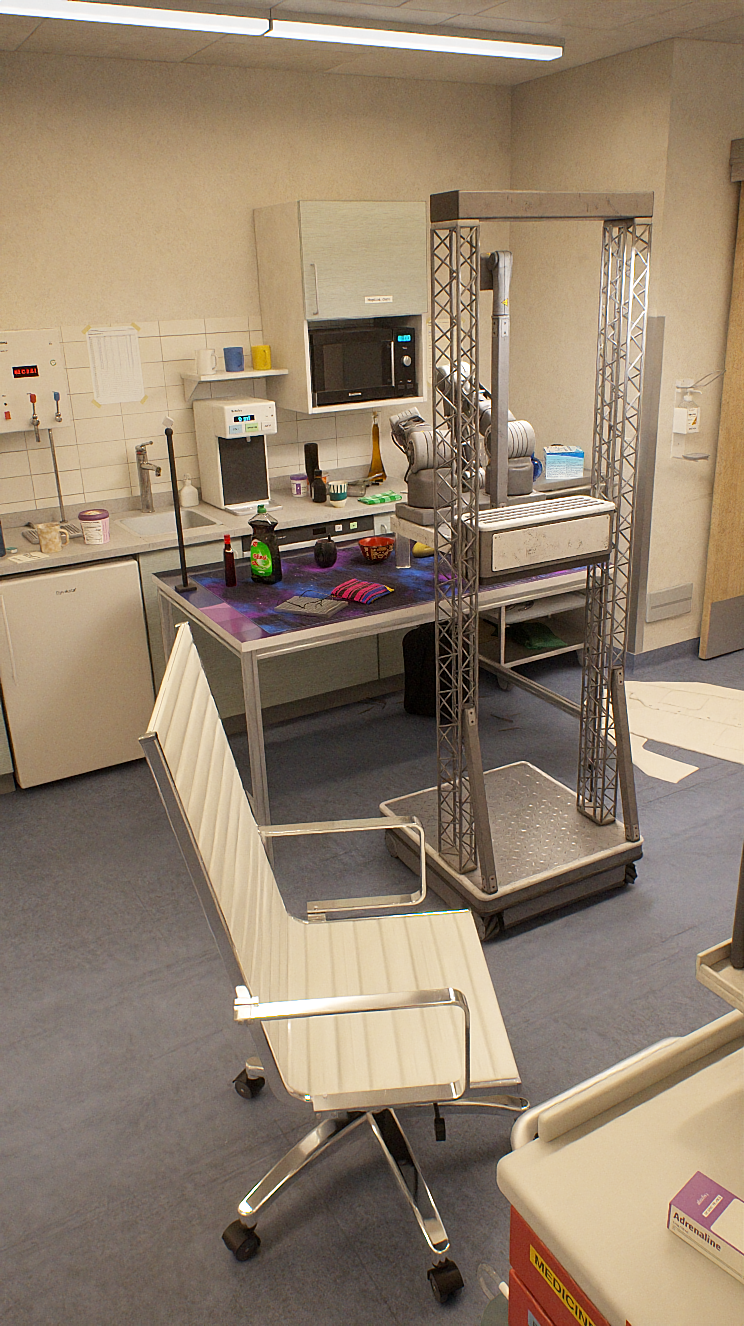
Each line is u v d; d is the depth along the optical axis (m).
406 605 3.101
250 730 2.958
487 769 3.775
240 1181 2.078
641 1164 0.964
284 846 3.312
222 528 3.814
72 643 3.604
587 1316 0.889
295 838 3.357
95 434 4.024
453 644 2.574
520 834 2.986
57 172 3.675
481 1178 2.063
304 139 4.098
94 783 3.788
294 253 3.837
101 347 3.934
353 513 4.034
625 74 3.915
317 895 3.040
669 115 3.772
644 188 3.951
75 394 3.939
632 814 2.905
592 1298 0.866
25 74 3.531
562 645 4.568
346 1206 2.013
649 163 3.903
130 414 4.071
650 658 4.632
